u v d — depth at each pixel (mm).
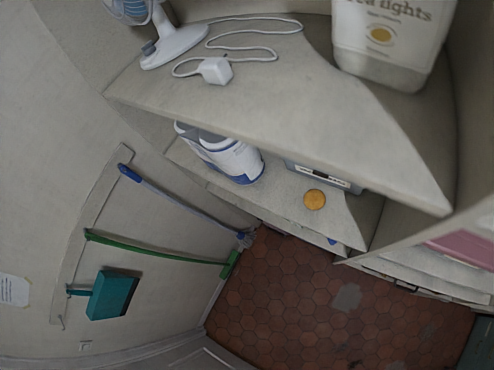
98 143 434
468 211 115
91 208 446
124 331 628
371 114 188
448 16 105
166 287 927
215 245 1318
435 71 213
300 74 231
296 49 263
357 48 181
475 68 134
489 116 106
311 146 179
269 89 224
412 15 121
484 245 268
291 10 352
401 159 161
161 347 865
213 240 1274
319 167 185
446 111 179
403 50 150
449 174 147
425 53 141
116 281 522
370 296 1443
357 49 182
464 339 1018
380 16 138
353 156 169
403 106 188
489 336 753
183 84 267
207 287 1385
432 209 148
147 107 271
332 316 1414
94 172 445
